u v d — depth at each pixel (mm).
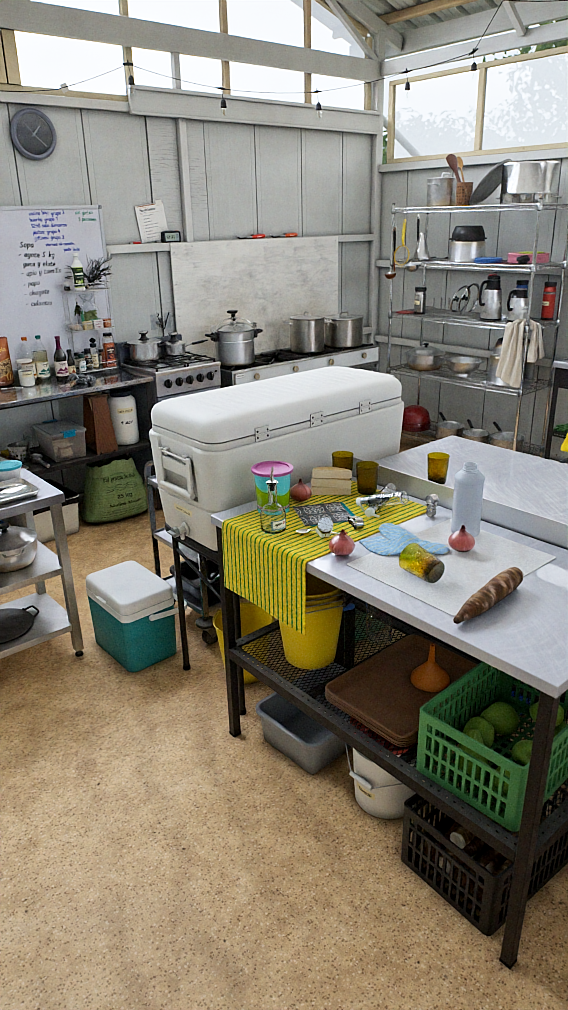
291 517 2235
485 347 5505
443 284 5646
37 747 2564
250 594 2204
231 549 2215
